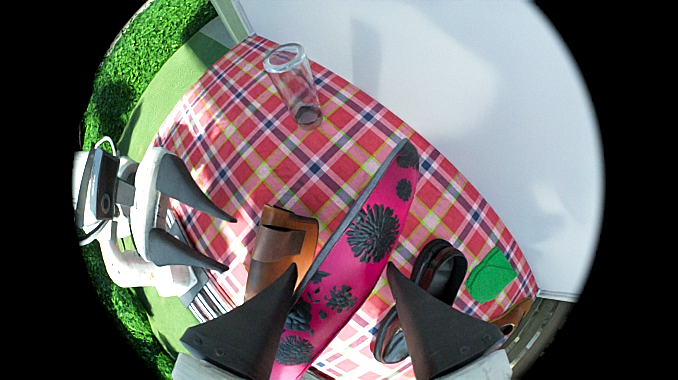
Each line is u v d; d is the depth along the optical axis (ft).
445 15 0.447
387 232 0.389
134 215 0.392
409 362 0.952
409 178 0.424
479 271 1.051
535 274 0.901
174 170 0.452
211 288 1.104
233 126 1.483
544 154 0.478
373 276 0.379
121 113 4.630
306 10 0.957
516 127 0.580
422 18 0.548
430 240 1.175
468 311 1.010
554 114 0.297
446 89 0.814
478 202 1.193
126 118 5.377
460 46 0.536
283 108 1.471
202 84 1.687
